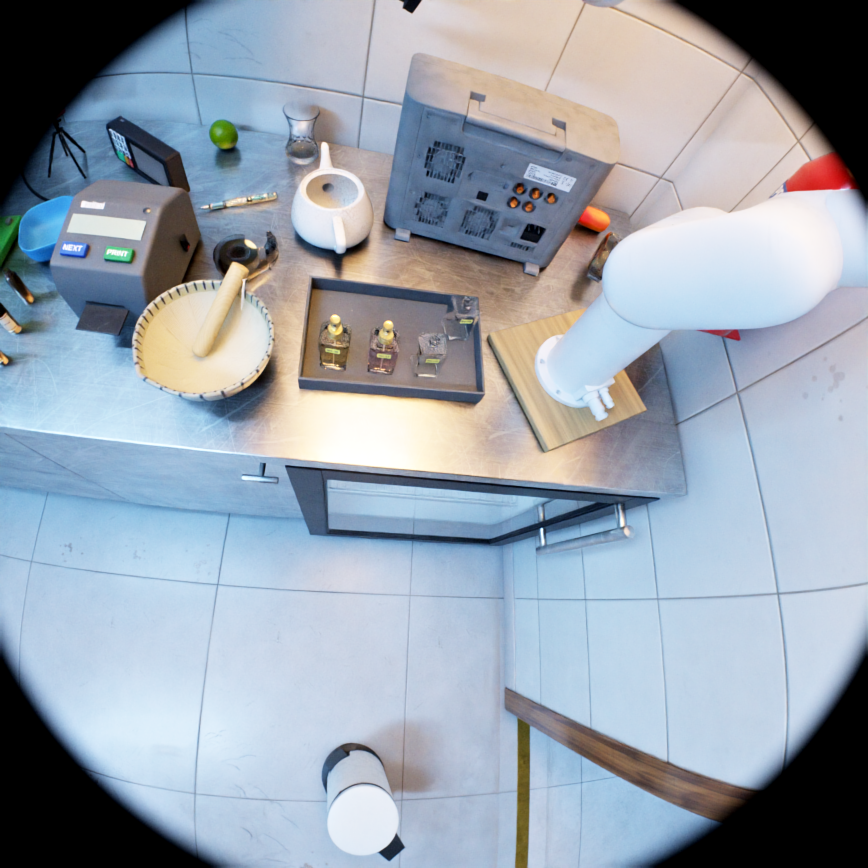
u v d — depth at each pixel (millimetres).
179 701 1105
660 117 680
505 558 1449
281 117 712
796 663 466
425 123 533
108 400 509
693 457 704
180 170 599
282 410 558
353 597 1320
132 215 474
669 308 363
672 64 589
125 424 505
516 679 1260
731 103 631
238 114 702
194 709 1107
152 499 1062
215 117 704
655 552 767
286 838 1032
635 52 581
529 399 634
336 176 647
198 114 695
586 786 1255
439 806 1153
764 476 564
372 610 1319
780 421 547
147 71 603
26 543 1139
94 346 529
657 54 578
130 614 1154
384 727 1205
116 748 1011
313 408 569
